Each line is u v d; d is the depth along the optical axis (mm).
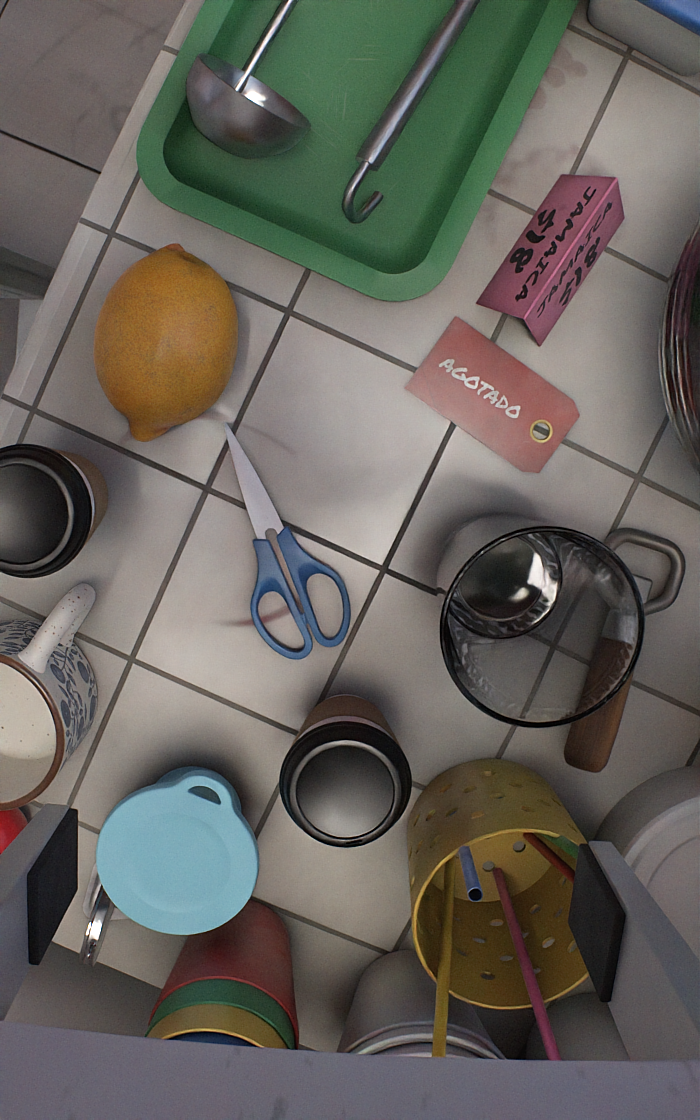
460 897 660
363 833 543
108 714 643
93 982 693
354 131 592
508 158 598
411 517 628
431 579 633
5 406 615
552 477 625
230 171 594
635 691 645
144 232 602
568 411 618
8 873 179
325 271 585
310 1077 100
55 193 1383
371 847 657
